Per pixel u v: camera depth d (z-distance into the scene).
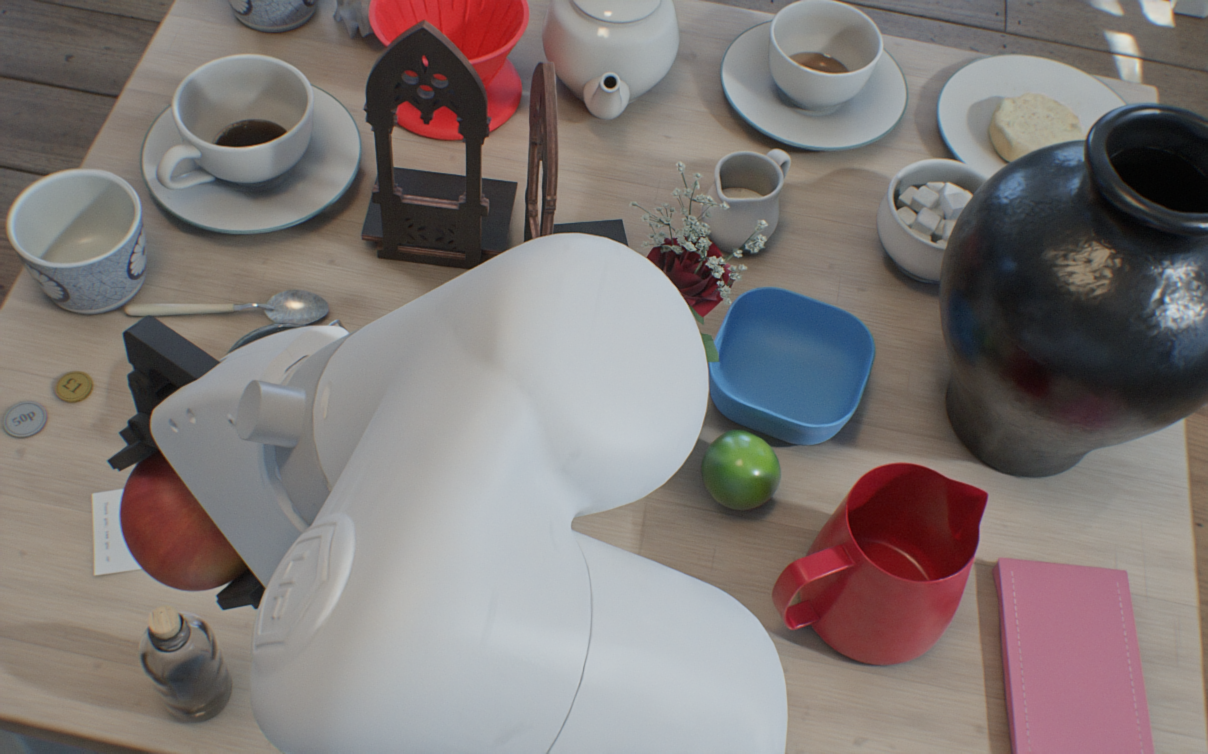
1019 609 0.800
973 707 0.777
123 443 0.832
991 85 1.066
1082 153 0.751
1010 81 1.071
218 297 0.901
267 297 0.904
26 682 0.742
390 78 0.787
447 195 0.945
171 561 0.553
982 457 0.868
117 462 0.555
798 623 0.772
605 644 0.315
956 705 0.777
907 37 2.235
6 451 0.823
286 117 0.961
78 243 0.906
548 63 0.743
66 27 2.097
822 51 1.051
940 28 2.255
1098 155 0.688
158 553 0.552
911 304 0.944
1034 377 0.731
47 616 0.765
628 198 0.980
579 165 0.994
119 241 0.908
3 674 0.743
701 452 0.862
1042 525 0.850
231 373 0.455
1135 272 0.700
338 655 0.289
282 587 0.312
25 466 0.818
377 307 0.907
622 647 0.318
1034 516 0.854
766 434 0.858
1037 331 0.717
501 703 0.299
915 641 0.757
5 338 0.870
